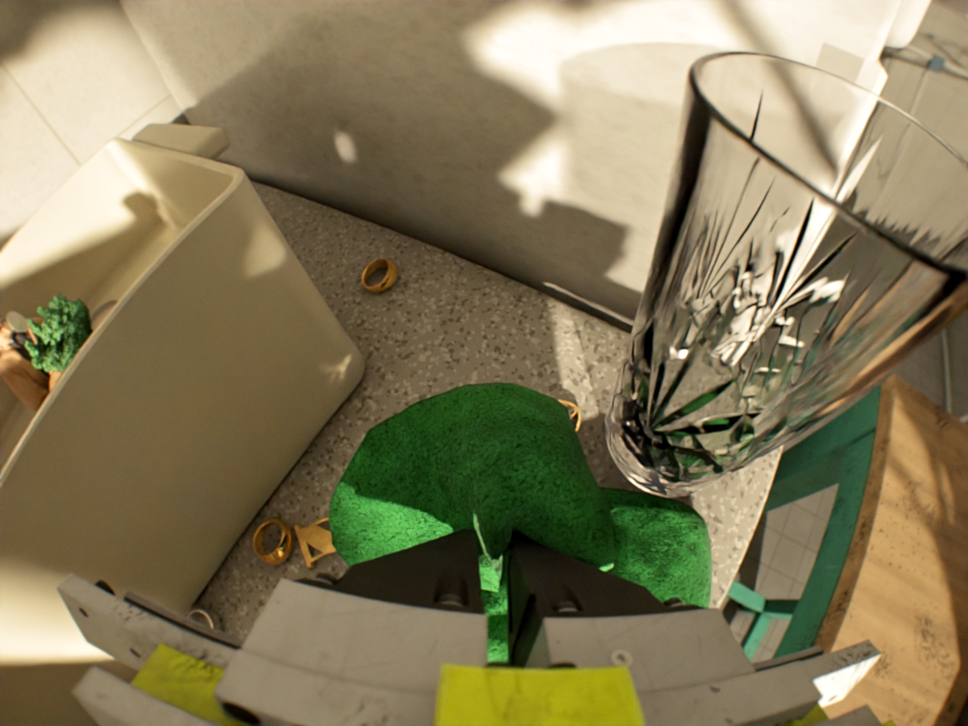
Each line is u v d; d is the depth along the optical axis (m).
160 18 0.199
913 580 0.113
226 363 0.127
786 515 0.855
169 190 0.193
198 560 0.146
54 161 0.247
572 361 0.197
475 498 0.128
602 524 0.117
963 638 0.086
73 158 0.264
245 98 0.242
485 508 0.122
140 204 0.254
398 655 0.057
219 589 0.158
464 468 0.135
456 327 0.216
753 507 0.146
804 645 0.132
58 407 0.075
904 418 0.156
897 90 0.771
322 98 0.200
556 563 0.106
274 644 0.053
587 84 0.116
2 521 0.062
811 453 0.250
